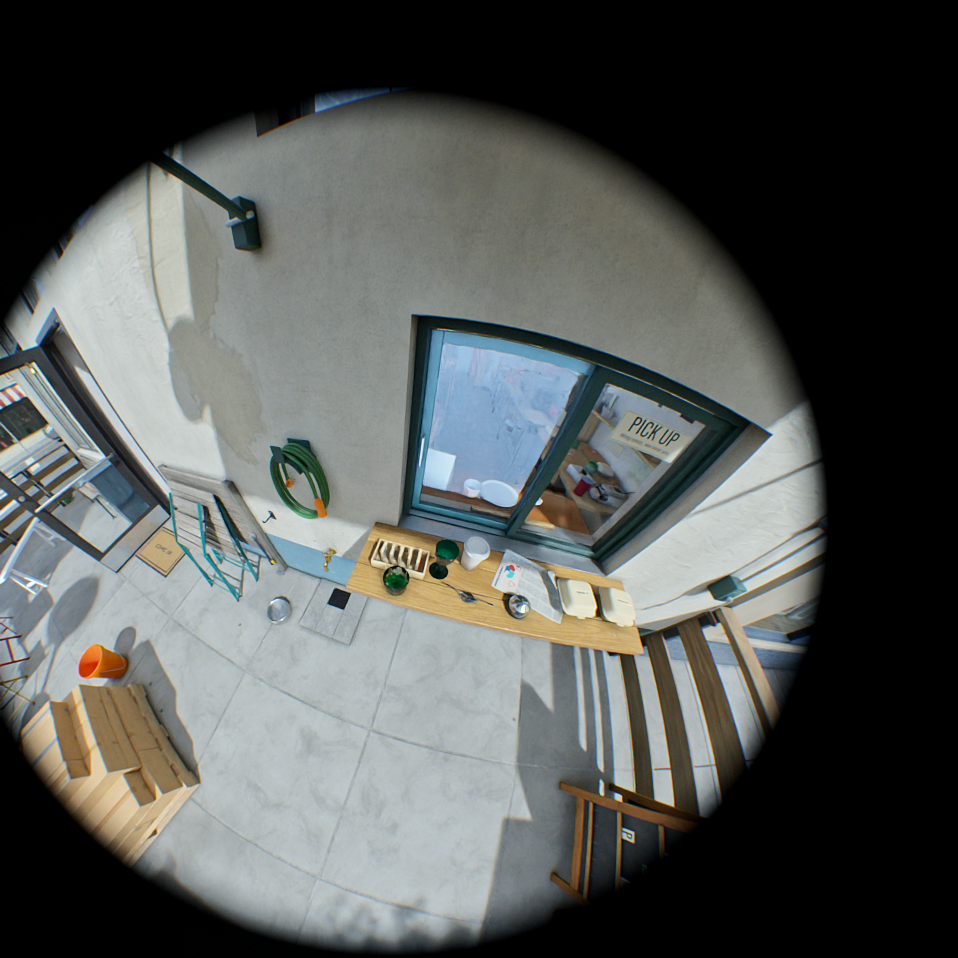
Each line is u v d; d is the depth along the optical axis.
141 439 1.092
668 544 0.534
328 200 0.234
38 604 1.181
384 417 0.589
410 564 0.801
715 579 0.530
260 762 0.880
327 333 0.450
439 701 1.184
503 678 1.260
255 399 0.651
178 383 0.668
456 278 0.307
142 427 0.982
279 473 0.812
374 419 0.602
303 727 1.049
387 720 1.108
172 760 0.731
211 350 0.538
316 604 1.575
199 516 1.120
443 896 0.451
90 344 0.578
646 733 0.728
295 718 1.080
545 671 1.264
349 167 0.187
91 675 0.801
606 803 0.520
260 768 0.857
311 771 0.885
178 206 0.226
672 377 0.269
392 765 0.934
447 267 0.296
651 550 0.580
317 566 1.577
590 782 0.747
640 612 0.854
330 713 1.121
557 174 0.135
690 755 0.459
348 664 1.335
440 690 1.230
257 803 0.725
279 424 0.708
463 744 1.004
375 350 0.458
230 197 0.225
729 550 0.430
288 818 0.697
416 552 0.818
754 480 0.279
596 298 0.247
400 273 0.323
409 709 1.154
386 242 0.283
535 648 1.383
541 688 1.190
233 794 0.732
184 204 0.224
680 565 0.566
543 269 0.249
